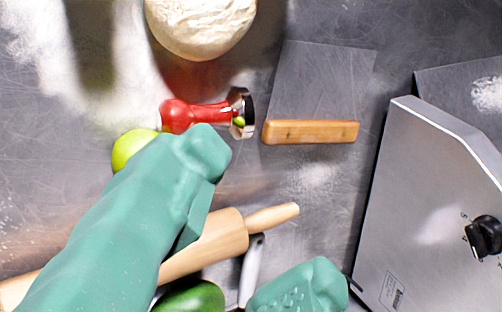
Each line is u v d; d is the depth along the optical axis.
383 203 0.681
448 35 0.640
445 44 0.646
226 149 0.133
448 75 0.660
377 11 0.557
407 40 0.605
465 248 0.562
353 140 0.614
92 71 0.424
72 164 0.459
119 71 0.437
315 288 0.145
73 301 0.066
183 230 0.106
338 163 0.656
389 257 0.695
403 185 0.636
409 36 0.604
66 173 0.461
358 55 0.572
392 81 0.629
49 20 0.386
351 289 0.833
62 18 0.390
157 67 0.453
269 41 0.502
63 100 0.425
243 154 0.562
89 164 0.468
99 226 0.084
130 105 0.459
